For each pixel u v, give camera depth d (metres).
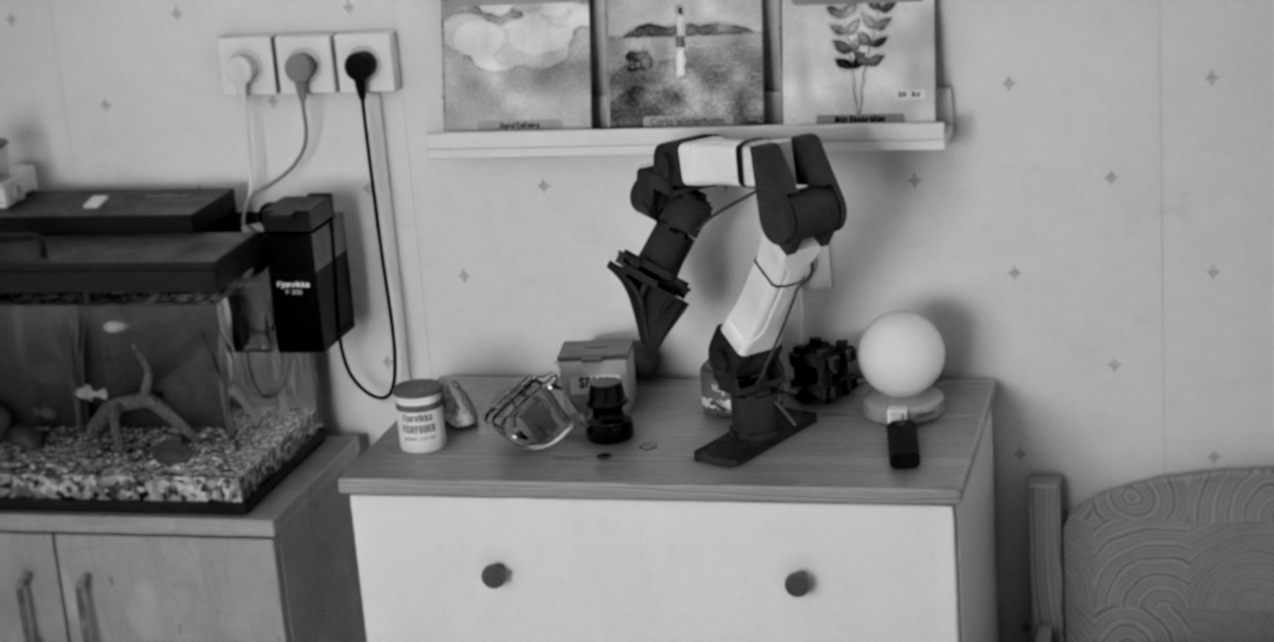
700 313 3.437
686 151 3.106
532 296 3.491
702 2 3.267
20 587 3.342
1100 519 3.339
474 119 3.361
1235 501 3.285
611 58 3.306
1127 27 3.174
